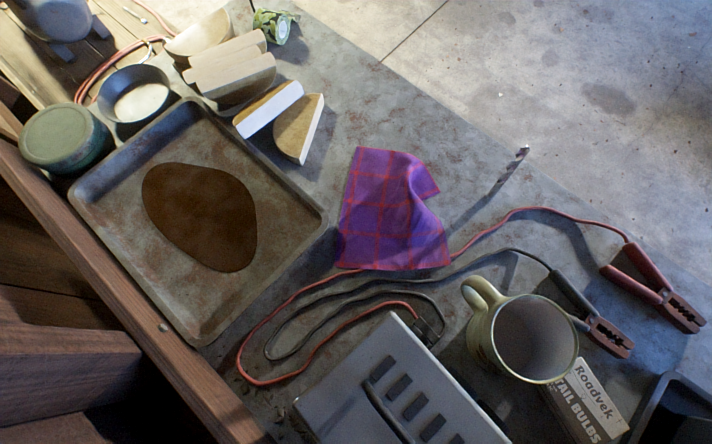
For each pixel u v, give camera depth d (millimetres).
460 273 550
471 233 571
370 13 1949
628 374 494
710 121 1644
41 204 518
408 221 562
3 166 542
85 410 434
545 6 1919
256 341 528
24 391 327
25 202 519
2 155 552
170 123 650
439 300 538
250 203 598
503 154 617
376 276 554
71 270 688
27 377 319
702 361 496
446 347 515
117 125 668
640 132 1638
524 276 545
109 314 662
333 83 683
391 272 555
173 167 627
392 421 332
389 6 1962
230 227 585
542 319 464
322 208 566
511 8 1923
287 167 625
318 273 559
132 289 520
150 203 605
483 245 564
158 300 526
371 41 1882
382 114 655
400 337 394
